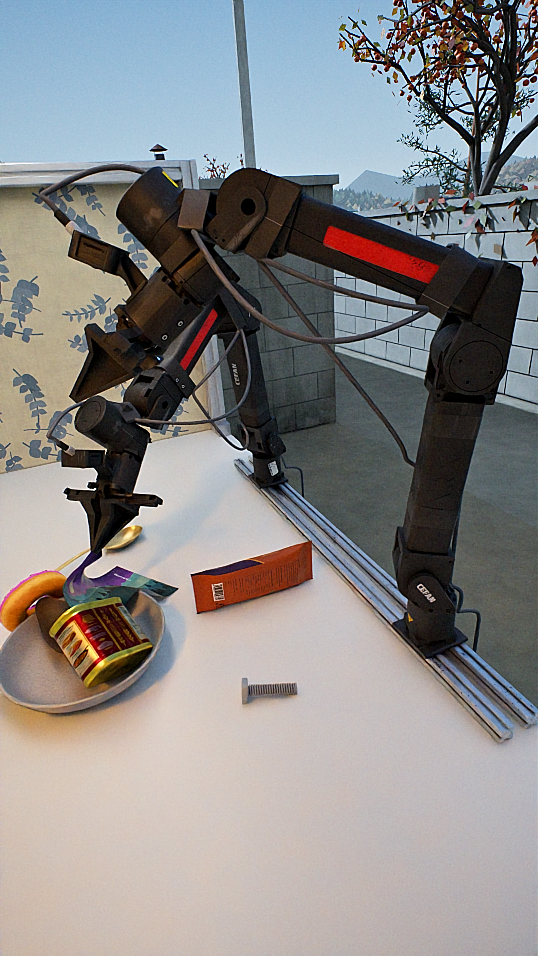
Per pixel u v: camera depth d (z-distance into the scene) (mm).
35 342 1232
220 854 466
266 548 916
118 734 588
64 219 474
